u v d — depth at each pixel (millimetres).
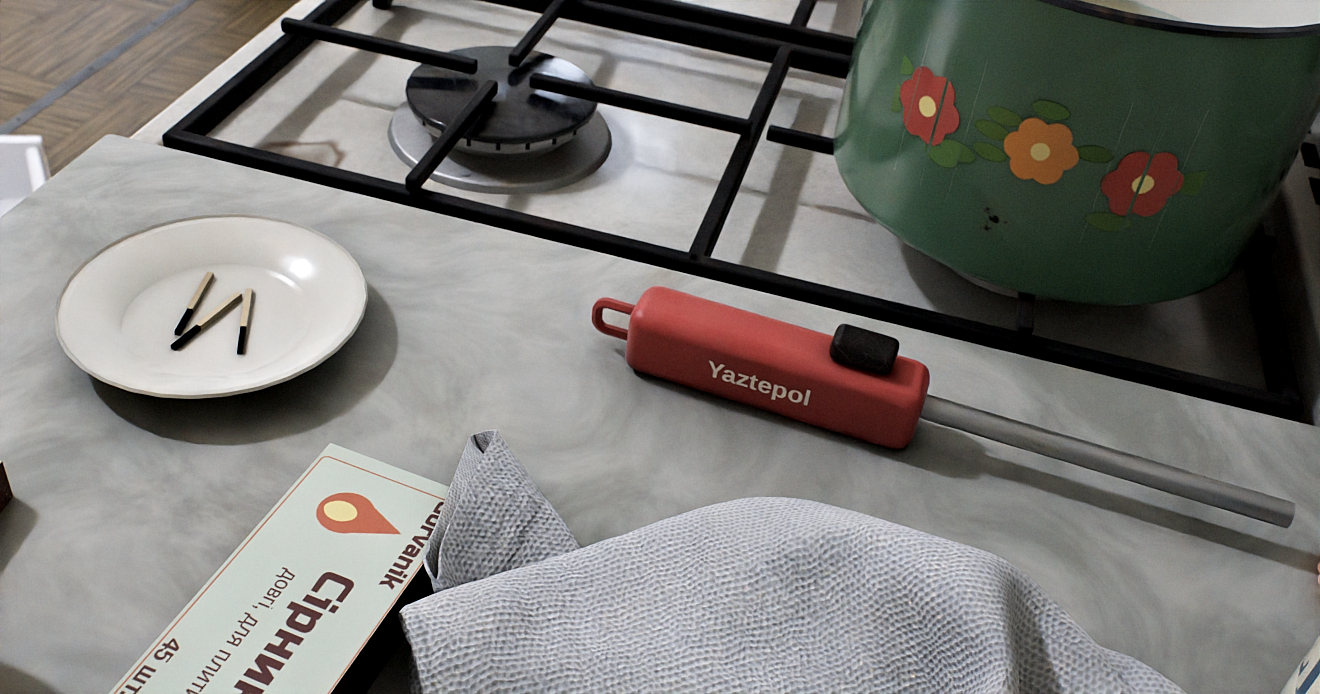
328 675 317
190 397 398
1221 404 471
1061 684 327
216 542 372
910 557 336
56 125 2095
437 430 418
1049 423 452
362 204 517
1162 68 438
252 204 509
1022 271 499
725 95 698
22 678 330
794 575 344
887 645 333
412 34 718
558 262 499
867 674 326
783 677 321
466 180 597
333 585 339
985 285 576
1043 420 453
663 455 419
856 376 419
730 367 431
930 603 327
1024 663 331
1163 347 555
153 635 345
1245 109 452
